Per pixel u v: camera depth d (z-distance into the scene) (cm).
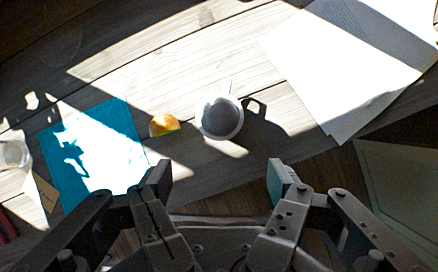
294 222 7.7
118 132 42.6
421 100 37.7
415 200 79.5
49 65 42.9
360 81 37.9
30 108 44.0
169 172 14.7
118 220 10.6
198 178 42.2
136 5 40.5
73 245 7.6
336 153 126.7
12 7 42.5
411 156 73.2
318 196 11.0
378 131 104.6
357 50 37.8
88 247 8.5
